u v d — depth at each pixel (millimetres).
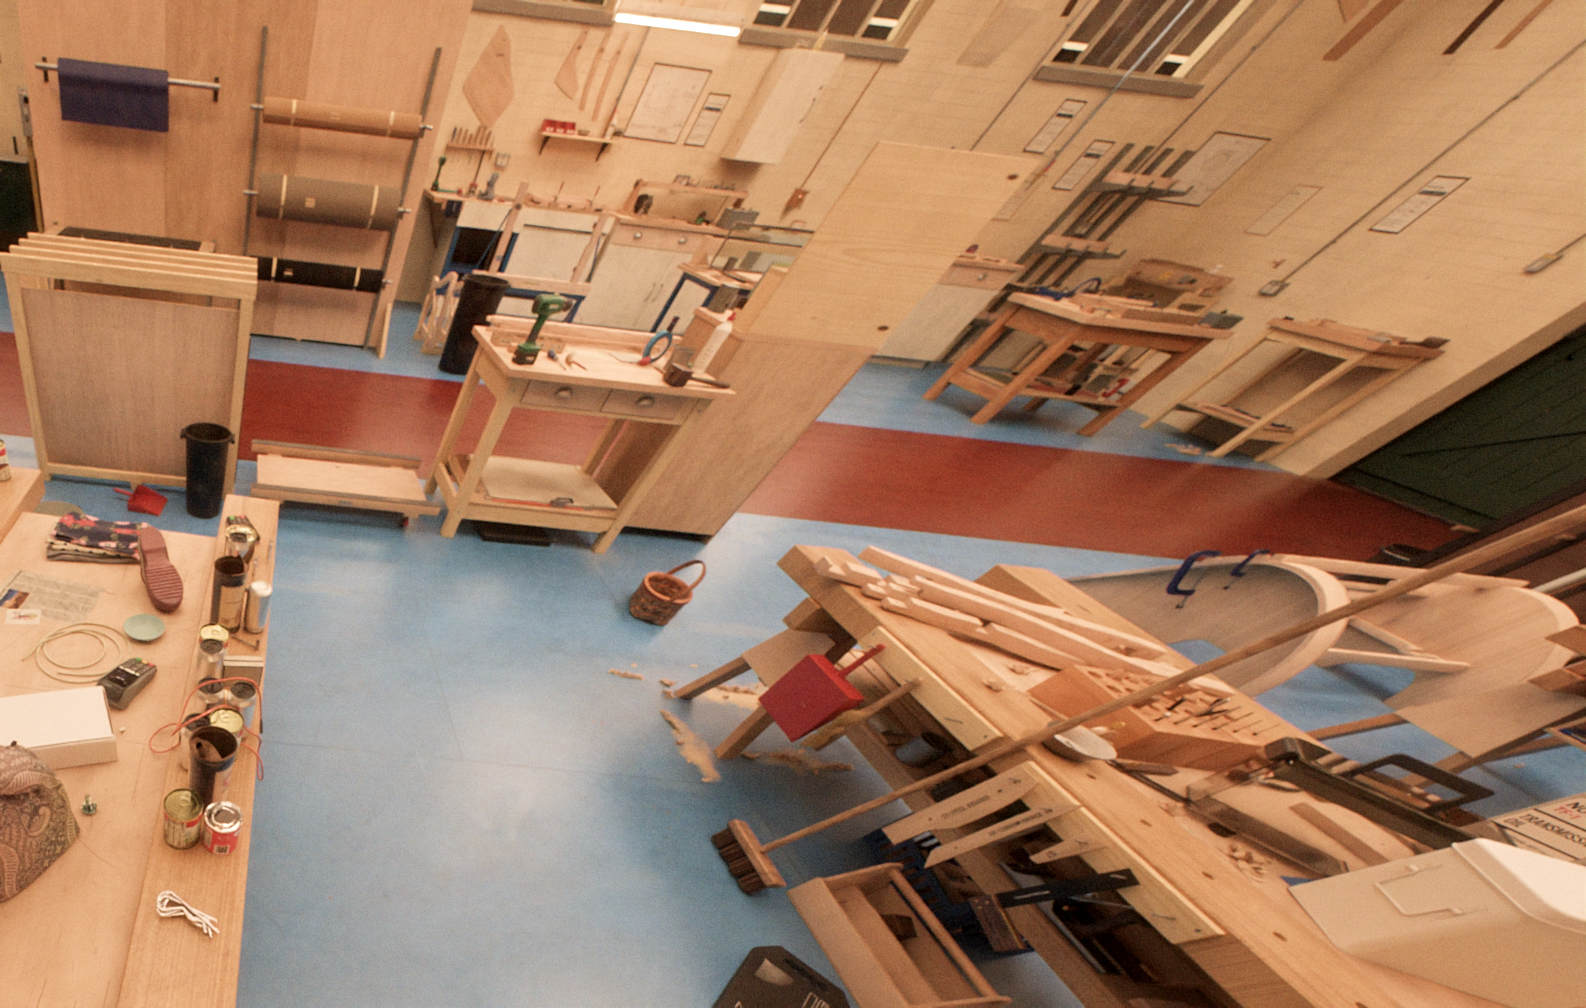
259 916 1672
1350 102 5001
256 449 3394
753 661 2157
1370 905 1085
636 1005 1590
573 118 5470
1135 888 1176
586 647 2634
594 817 2002
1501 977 1019
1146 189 5371
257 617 1363
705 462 3001
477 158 5720
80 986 878
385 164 4384
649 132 5506
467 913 1729
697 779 2157
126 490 3250
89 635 1407
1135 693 1219
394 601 2751
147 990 851
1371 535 4287
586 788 2085
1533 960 982
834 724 1702
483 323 4741
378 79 4051
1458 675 2683
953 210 2206
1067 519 4034
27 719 1106
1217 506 4427
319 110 4022
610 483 3360
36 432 3034
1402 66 4787
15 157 5654
